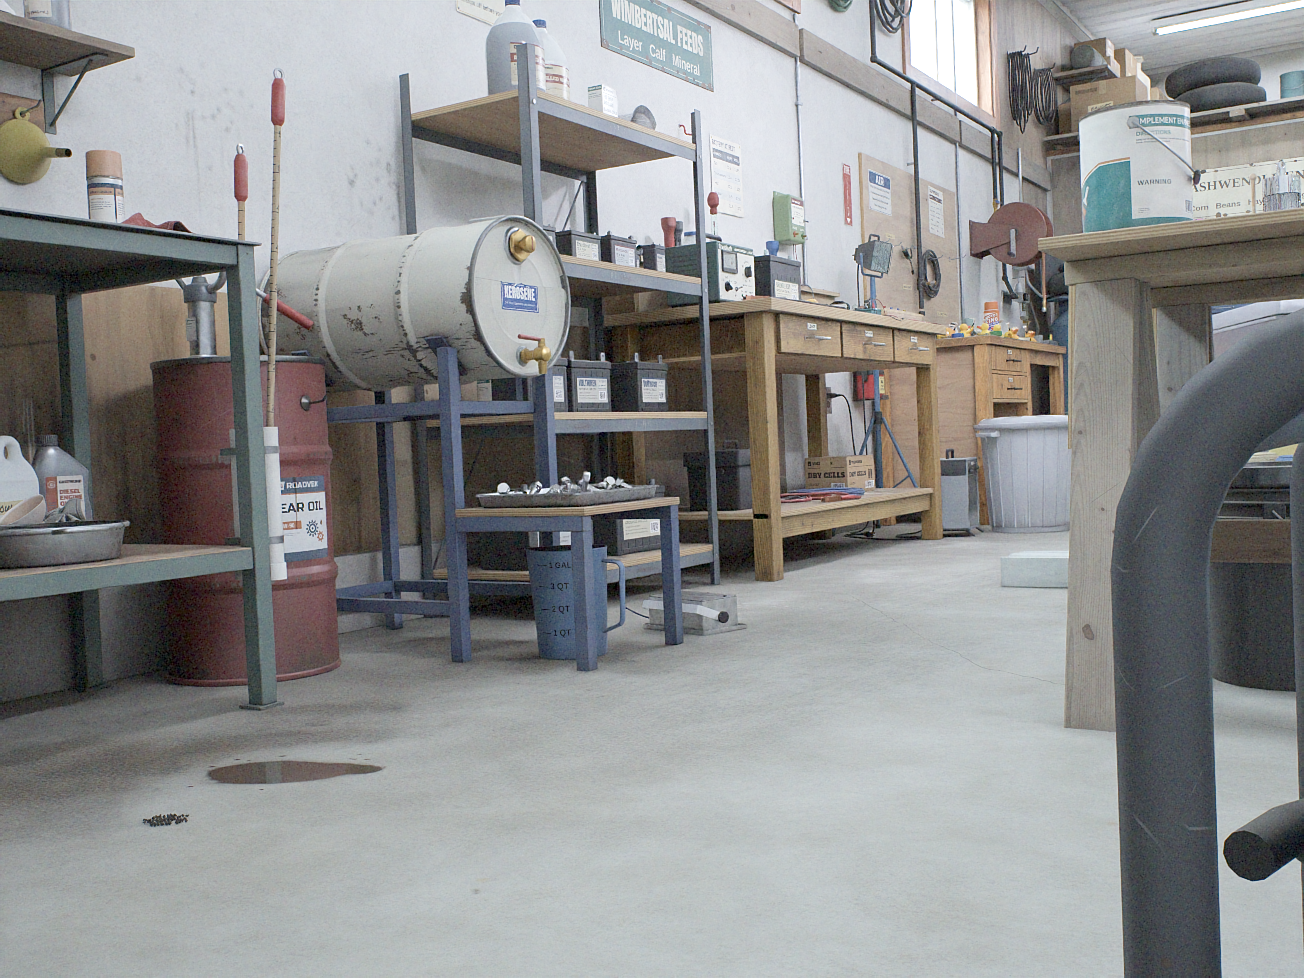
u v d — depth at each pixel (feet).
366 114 11.454
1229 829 4.714
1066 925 3.876
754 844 4.782
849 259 20.550
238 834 5.200
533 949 3.871
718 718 6.977
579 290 13.392
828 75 19.912
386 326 9.511
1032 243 25.165
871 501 15.863
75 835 5.287
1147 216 6.239
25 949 4.051
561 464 13.770
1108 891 4.143
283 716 7.550
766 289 14.752
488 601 12.612
